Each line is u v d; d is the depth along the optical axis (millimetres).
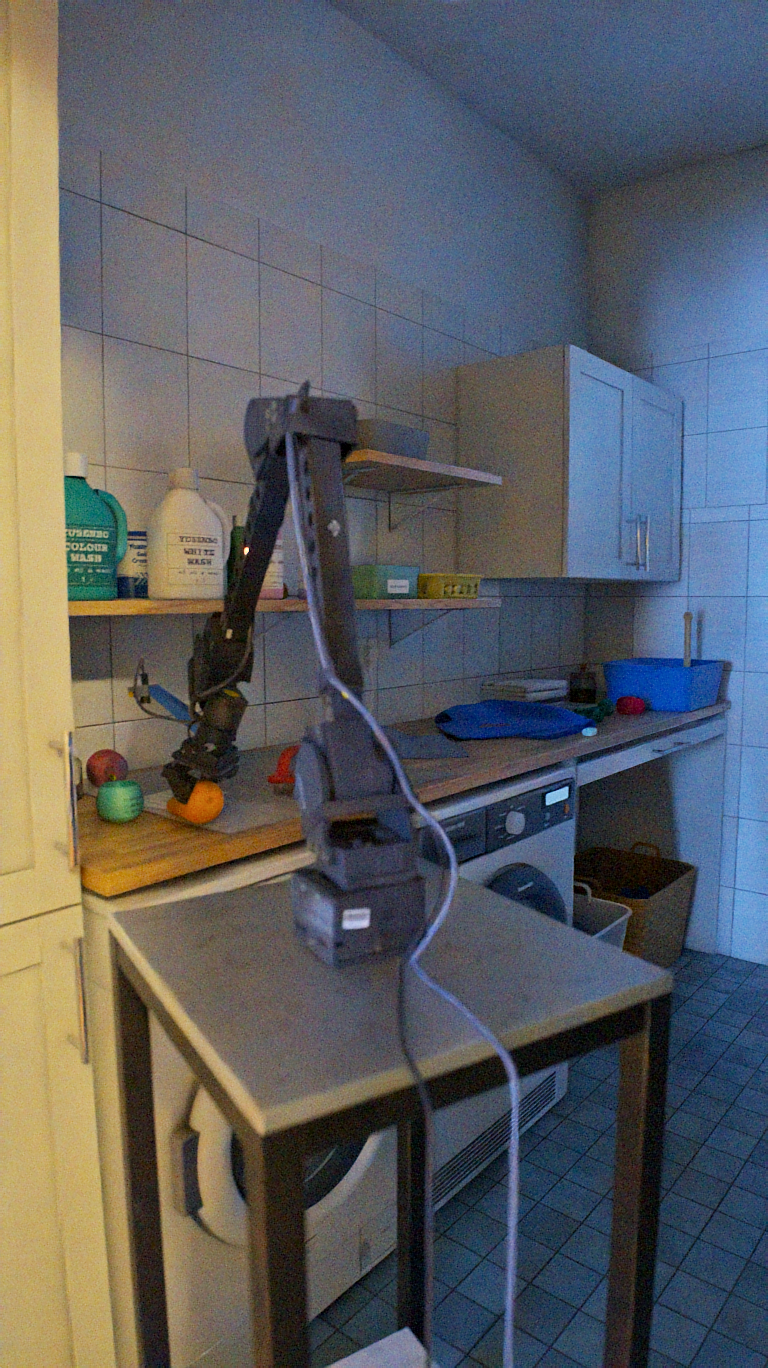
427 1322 566
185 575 1462
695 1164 1815
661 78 2279
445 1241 1601
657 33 2083
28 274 973
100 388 1596
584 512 2351
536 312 2792
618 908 2519
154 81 1638
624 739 2192
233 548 1776
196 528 1471
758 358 2687
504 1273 1517
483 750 1916
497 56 2195
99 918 1099
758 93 2333
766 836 2799
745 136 2569
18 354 972
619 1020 692
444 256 2394
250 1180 547
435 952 771
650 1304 752
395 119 2196
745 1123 1958
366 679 2240
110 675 1656
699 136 2579
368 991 693
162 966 740
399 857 763
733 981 2717
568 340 2966
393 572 1862
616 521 2509
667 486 2789
